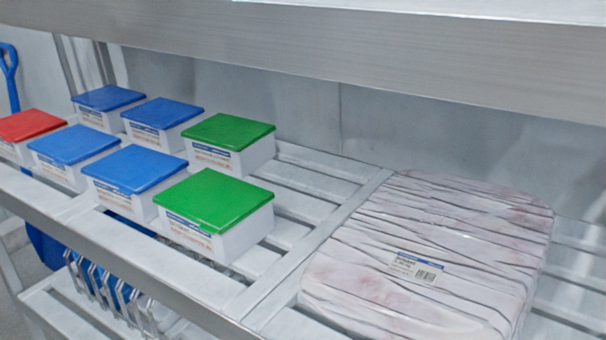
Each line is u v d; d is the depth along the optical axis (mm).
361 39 326
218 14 396
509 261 587
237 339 623
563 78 262
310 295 589
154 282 703
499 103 289
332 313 581
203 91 1295
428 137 943
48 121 1065
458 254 602
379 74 329
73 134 991
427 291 550
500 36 272
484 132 870
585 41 248
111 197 840
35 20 582
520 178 867
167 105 1110
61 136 986
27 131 1021
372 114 999
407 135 970
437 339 505
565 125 782
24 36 1775
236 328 612
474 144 892
